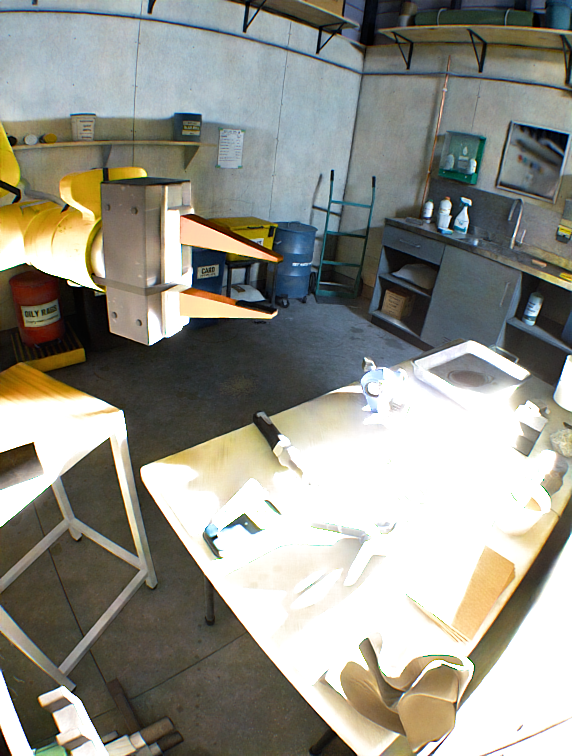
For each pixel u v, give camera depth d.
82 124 1.892
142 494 1.540
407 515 0.646
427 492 0.734
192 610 1.152
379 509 0.690
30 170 1.971
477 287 2.447
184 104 2.371
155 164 2.476
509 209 2.574
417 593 0.528
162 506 0.653
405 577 0.570
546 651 0.279
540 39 1.819
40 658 0.698
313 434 0.855
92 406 0.813
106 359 2.384
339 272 4.092
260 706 0.913
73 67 1.806
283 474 0.743
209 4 2.054
